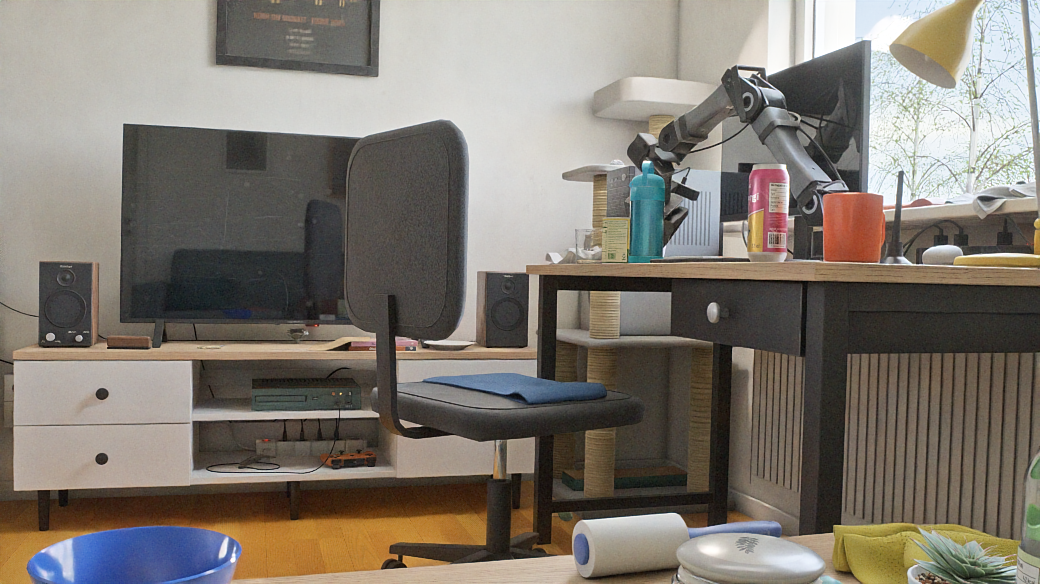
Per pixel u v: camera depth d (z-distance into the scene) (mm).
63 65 2639
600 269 1864
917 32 1343
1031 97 1342
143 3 2696
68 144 2650
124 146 2496
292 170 2628
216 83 2764
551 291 2335
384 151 1738
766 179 1320
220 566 641
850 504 2076
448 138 1573
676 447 3163
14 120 2606
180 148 2538
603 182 2609
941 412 1810
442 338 1604
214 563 713
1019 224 1743
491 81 3011
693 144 1984
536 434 1651
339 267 2675
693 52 3083
